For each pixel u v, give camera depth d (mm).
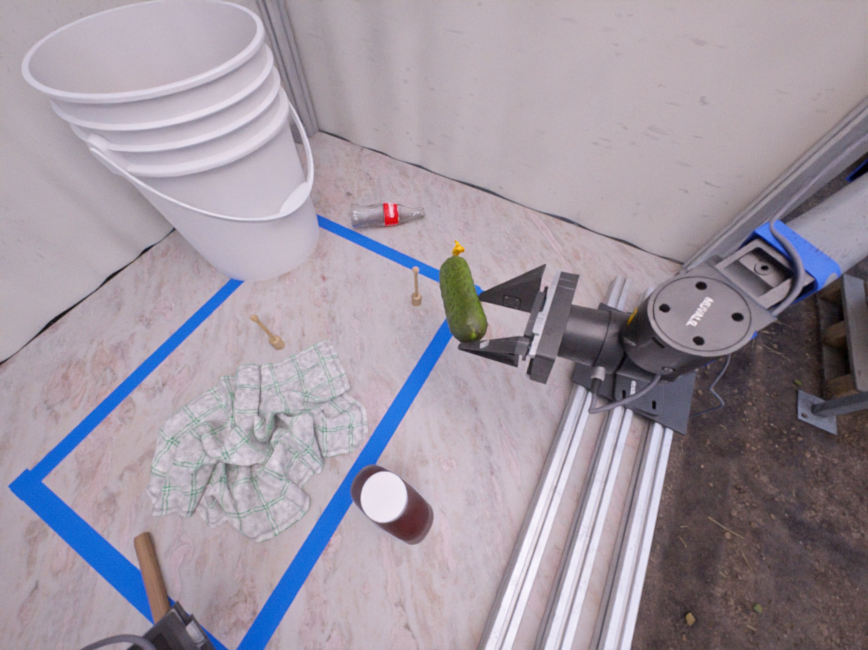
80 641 405
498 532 465
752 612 1052
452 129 738
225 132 423
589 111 581
